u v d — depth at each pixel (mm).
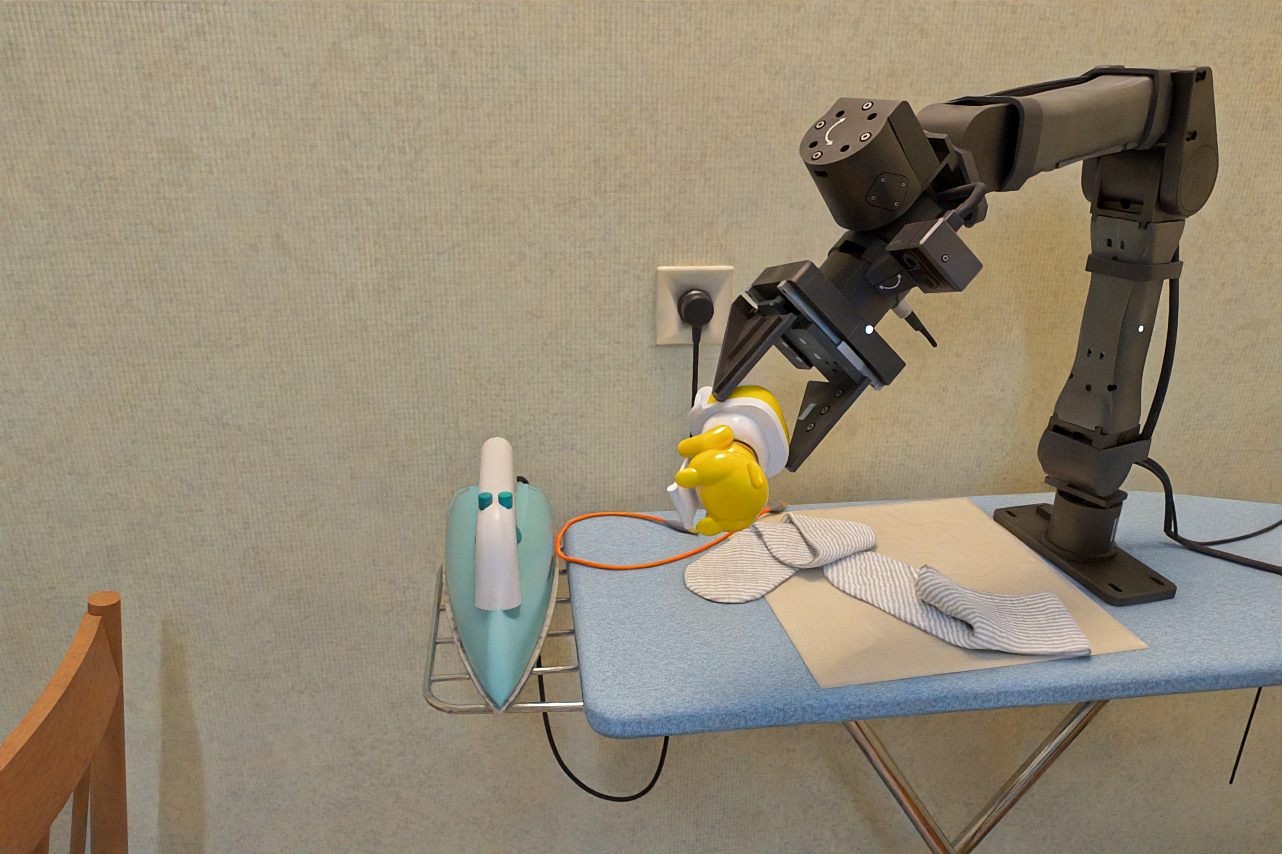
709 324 985
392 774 1146
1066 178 992
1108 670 765
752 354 592
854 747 1237
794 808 1261
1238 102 989
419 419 986
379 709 1109
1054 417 883
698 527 565
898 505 1041
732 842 1267
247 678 1069
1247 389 1121
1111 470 871
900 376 1049
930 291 590
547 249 941
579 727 1161
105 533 982
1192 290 1062
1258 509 1051
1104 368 840
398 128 879
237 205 884
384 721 1117
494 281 945
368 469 998
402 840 1185
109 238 878
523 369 983
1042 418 1095
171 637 1036
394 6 842
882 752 926
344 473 996
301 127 867
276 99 855
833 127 599
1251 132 1003
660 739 1186
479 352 969
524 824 1204
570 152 910
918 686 741
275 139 868
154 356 923
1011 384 1073
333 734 1113
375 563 1039
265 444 972
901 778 943
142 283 897
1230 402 1125
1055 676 757
